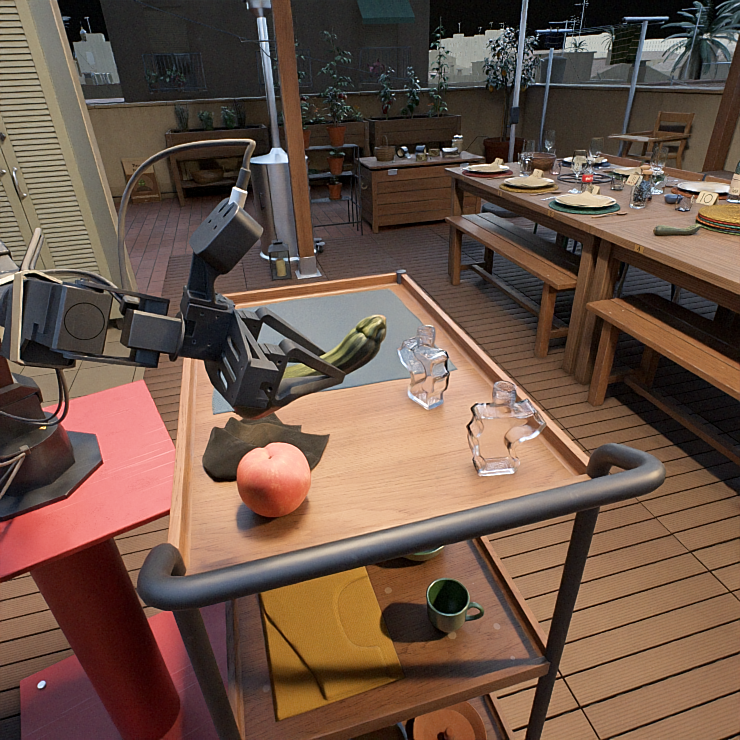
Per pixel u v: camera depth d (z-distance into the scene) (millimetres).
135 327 380
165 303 400
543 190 2743
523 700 1256
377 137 6412
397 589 926
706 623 1411
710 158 4442
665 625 1410
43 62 2457
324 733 706
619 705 1239
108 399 1046
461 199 3541
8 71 2440
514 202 2827
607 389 2433
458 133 6654
